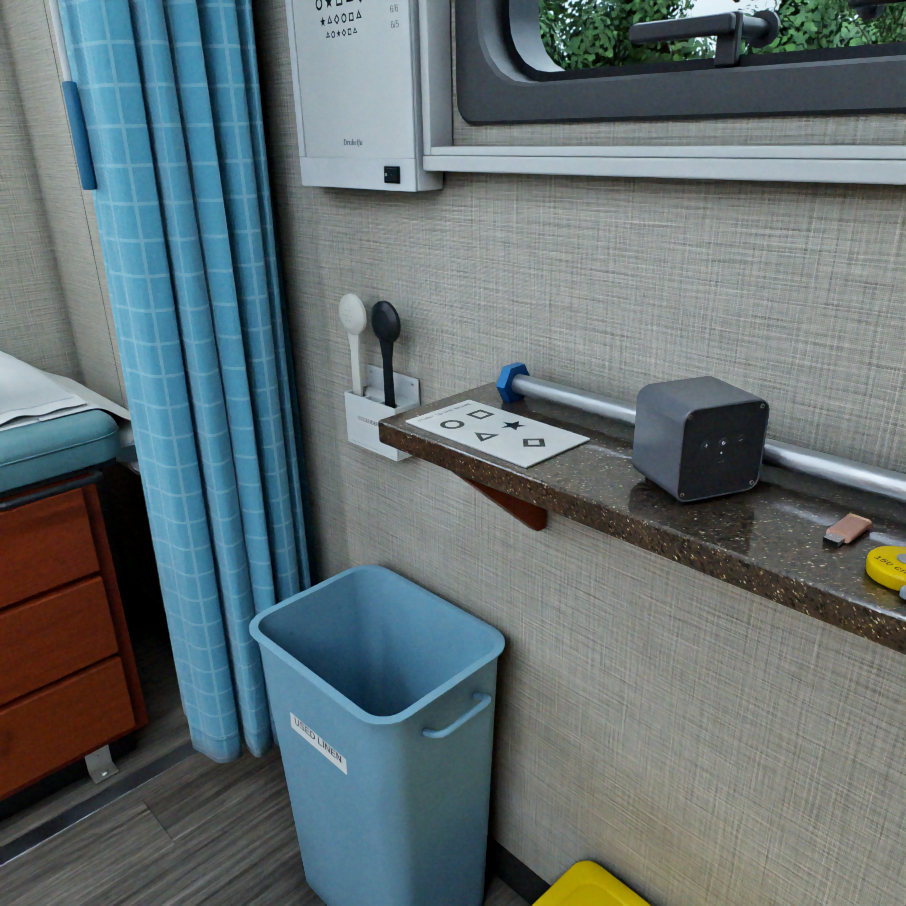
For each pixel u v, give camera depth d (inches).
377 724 39.30
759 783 36.28
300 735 47.10
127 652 62.24
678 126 30.00
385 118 38.83
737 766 36.94
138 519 79.20
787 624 32.79
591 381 36.66
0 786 56.96
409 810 43.06
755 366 30.53
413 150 37.88
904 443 27.34
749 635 34.33
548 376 38.53
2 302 72.49
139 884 55.76
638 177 31.86
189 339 45.65
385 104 38.54
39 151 69.63
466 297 41.12
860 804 32.73
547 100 33.55
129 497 79.27
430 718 41.85
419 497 49.37
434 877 47.18
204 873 56.46
